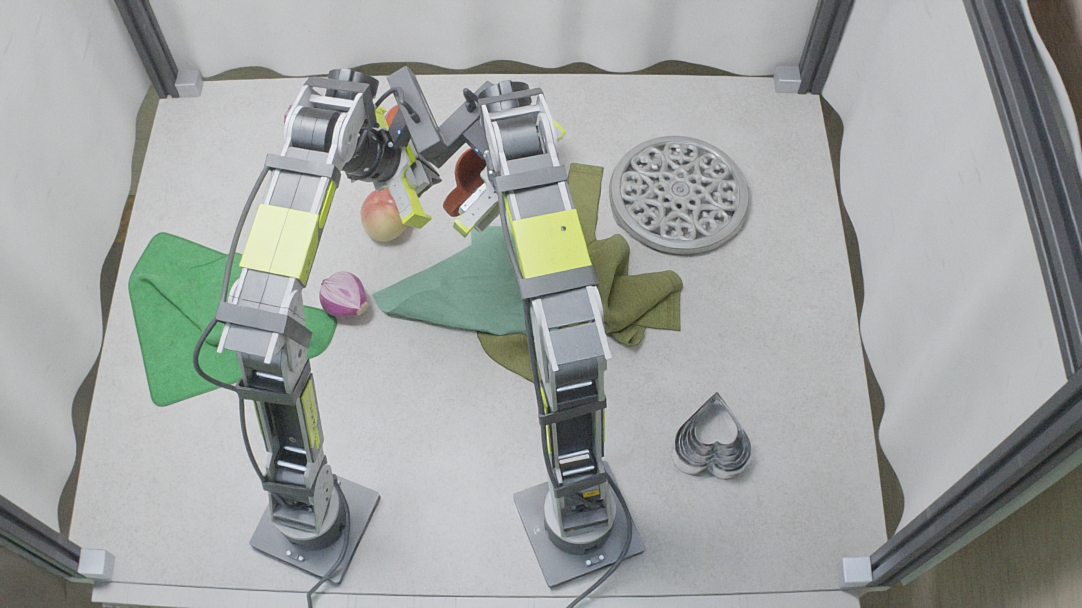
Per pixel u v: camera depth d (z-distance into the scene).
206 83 1.787
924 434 1.325
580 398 1.118
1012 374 1.065
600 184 1.673
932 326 1.299
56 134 1.398
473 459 1.456
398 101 1.208
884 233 1.485
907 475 1.405
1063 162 0.877
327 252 1.618
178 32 1.700
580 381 1.096
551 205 1.090
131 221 1.648
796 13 1.648
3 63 1.233
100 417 1.482
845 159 1.657
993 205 1.098
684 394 1.503
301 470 1.279
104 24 1.580
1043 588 1.117
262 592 1.365
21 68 1.279
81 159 1.487
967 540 1.154
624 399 1.499
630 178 1.683
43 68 1.346
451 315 1.534
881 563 1.326
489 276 1.587
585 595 1.347
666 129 1.731
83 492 1.426
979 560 1.317
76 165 1.471
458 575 1.377
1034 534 1.156
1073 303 0.808
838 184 2.149
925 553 1.204
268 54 1.762
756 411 1.489
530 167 1.106
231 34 1.720
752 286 1.588
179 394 1.499
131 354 1.533
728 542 1.397
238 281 1.063
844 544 1.393
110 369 1.520
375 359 1.530
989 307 1.095
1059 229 0.843
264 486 1.261
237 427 1.477
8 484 1.262
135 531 1.400
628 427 1.479
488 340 1.534
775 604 1.357
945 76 1.228
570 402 1.119
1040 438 0.863
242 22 1.698
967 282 1.181
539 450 1.463
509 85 1.179
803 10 1.641
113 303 1.575
